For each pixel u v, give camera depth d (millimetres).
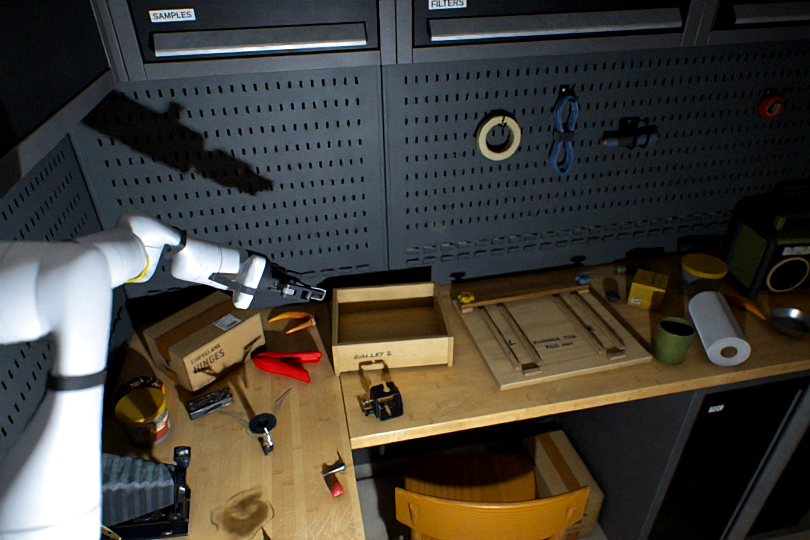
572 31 1093
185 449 960
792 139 1619
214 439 1159
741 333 1293
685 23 1163
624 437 1682
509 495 1587
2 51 596
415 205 1482
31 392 927
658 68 1411
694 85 1458
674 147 1550
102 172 1269
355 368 1311
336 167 1379
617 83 1411
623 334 1403
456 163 1440
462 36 1055
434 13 1050
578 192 1566
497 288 1627
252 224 1416
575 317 1452
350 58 1062
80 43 830
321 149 1346
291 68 1050
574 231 1633
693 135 1542
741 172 1647
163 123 1239
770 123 1573
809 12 1179
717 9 1160
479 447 2230
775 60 1467
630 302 1537
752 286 1532
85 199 1264
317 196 1410
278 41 998
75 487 464
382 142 1367
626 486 1707
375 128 1345
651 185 1605
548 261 1680
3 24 606
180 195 1336
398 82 1296
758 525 1795
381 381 1299
